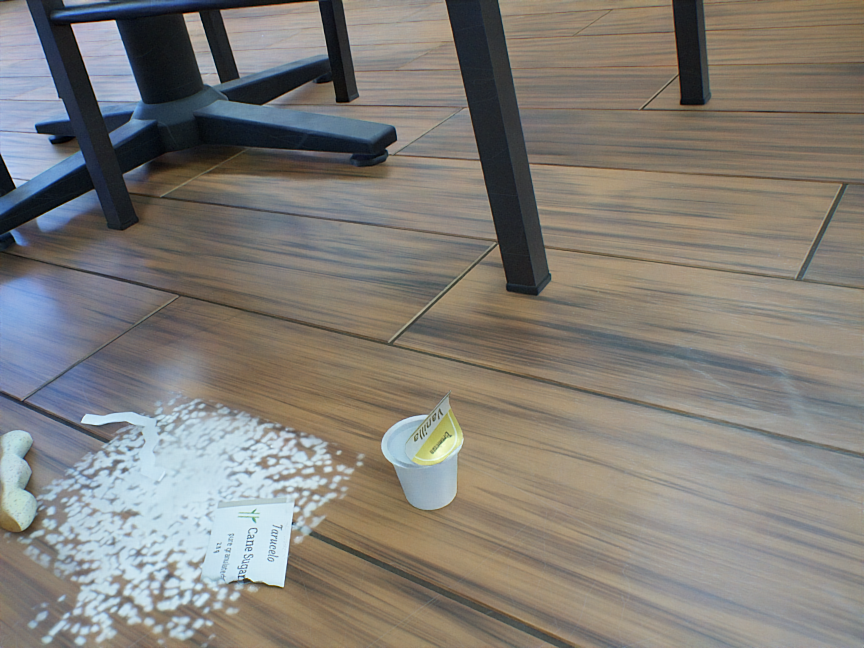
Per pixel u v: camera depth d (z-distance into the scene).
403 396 0.440
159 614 0.339
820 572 0.295
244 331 0.539
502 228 0.492
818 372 0.392
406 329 0.504
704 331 0.439
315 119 0.810
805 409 0.371
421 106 0.923
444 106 0.904
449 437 0.348
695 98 0.746
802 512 0.321
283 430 0.434
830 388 0.380
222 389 0.482
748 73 0.800
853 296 0.440
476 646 0.296
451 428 0.352
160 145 0.887
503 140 0.457
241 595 0.339
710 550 0.313
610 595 0.304
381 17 1.469
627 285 0.496
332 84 1.095
